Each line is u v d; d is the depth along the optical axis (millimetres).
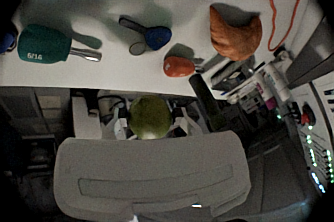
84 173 71
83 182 67
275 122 2983
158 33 131
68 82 139
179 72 189
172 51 187
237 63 278
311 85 215
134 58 168
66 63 111
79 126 1151
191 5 114
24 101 763
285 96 388
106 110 1686
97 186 69
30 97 802
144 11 105
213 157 105
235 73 324
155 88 278
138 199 69
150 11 107
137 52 160
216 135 124
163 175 87
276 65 556
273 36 230
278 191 624
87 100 1273
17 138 925
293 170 685
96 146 90
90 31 96
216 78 328
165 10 112
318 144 237
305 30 183
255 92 2224
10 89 517
